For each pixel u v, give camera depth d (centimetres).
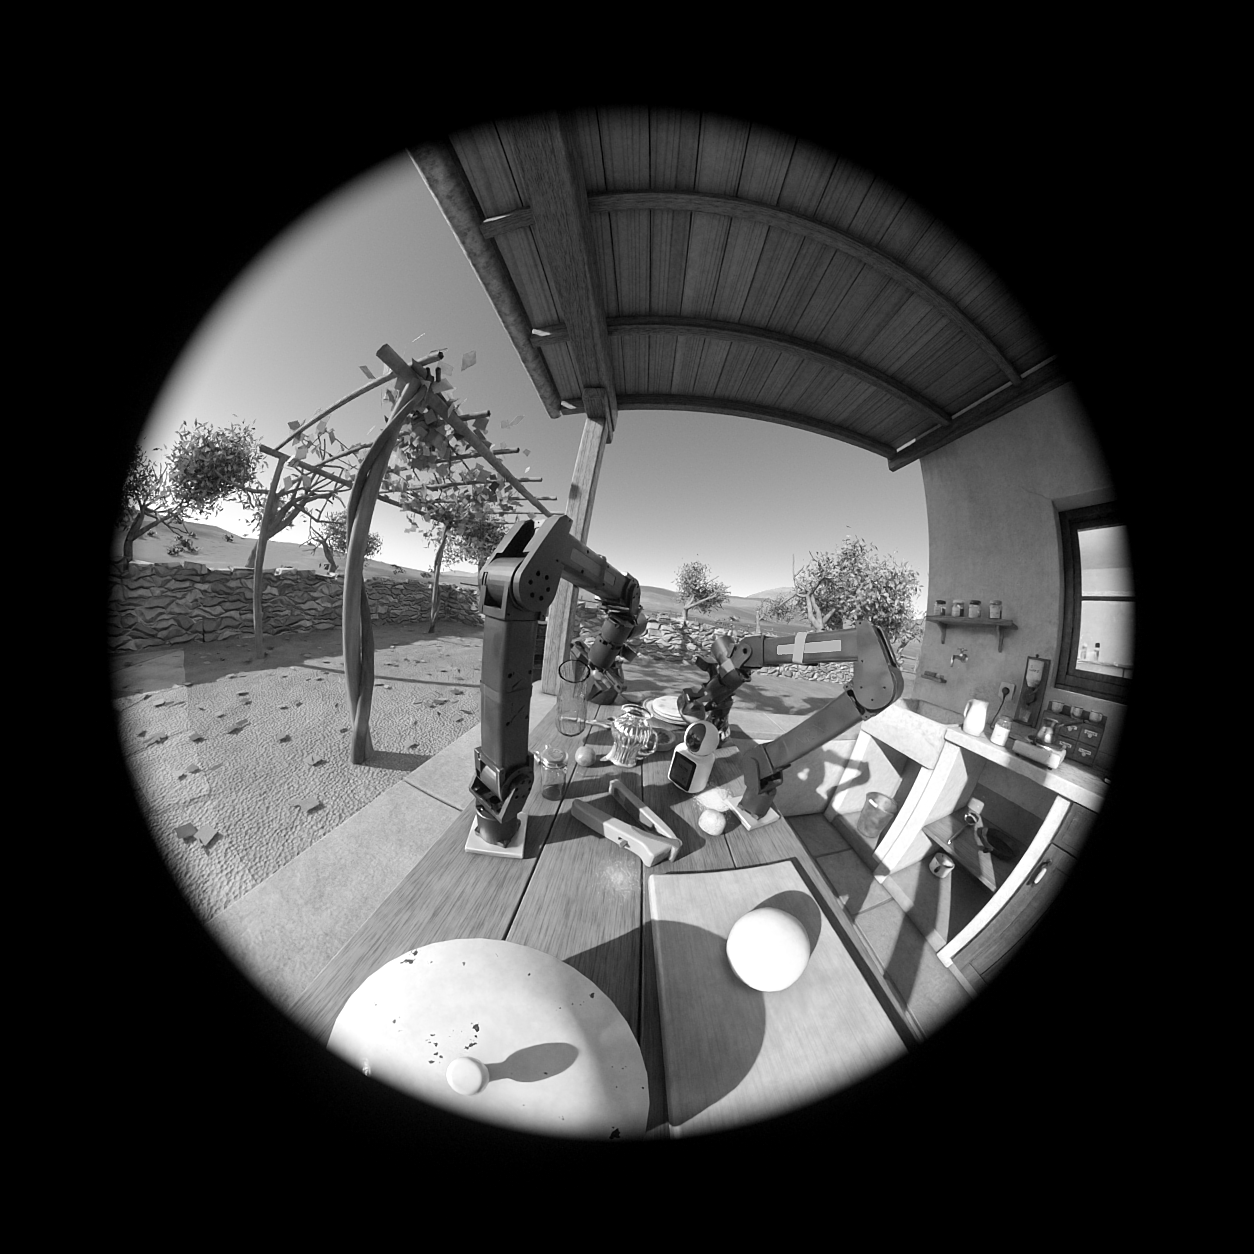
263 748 52.3
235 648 98.2
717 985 8.9
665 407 129.7
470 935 12.3
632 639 581.5
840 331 49.8
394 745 118.7
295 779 54.2
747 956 10.3
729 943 12.8
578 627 590.8
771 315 56.7
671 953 13.1
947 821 39.6
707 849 30.3
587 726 70.2
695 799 43.3
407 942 8.4
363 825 27.0
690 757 45.8
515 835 27.8
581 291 46.0
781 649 38.7
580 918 17.9
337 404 78.8
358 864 19.2
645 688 355.9
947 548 82.0
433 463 163.7
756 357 84.5
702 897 20.2
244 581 118.8
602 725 71.0
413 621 494.7
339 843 20.3
